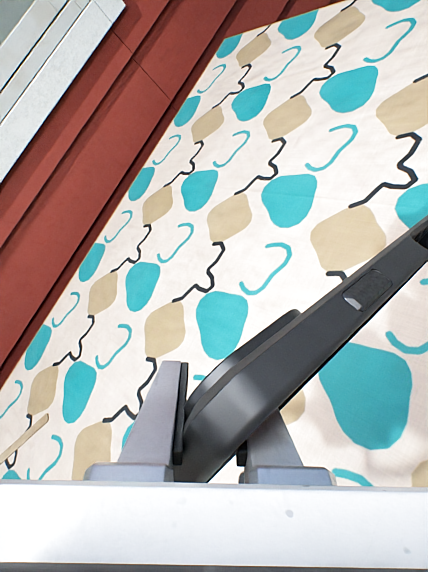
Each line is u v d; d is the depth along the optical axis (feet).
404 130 1.703
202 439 0.238
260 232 1.938
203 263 2.086
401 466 1.133
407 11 2.062
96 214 3.185
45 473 2.047
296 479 0.214
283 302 1.655
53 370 2.464
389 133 1.745
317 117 2.092
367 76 2.009
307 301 1.587
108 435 1.903
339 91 2.085
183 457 0.273
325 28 2.452
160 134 3.450
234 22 3.688
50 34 2.624
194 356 1.811
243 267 1.894
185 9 3.300
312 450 1.302
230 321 1.781
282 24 2.810
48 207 2.942
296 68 2.435
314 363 0.259
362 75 2.036
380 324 1.365
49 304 3.148
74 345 2.455
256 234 1.948
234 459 1.452
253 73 2.726
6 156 2.590
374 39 2.116
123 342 2.175
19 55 2.543
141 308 2.223
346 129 1.919
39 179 2.816
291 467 0.223
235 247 1.995
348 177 1.766
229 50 3.131
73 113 2.868
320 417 1.337
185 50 3.378
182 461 0.278
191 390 1.727
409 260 0.377
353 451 1.227
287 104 2.312
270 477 0.215
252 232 1.972
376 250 1.509
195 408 0.246
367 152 1.769
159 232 2.485
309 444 1.316
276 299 1.685
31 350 2.752
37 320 3.115
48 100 2.678
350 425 1.268
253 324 1.695
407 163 1.613
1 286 2.852
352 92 2.020
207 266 2.055
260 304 1.724
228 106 2.717
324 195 1.801
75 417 2.117
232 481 1.417
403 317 1.329
